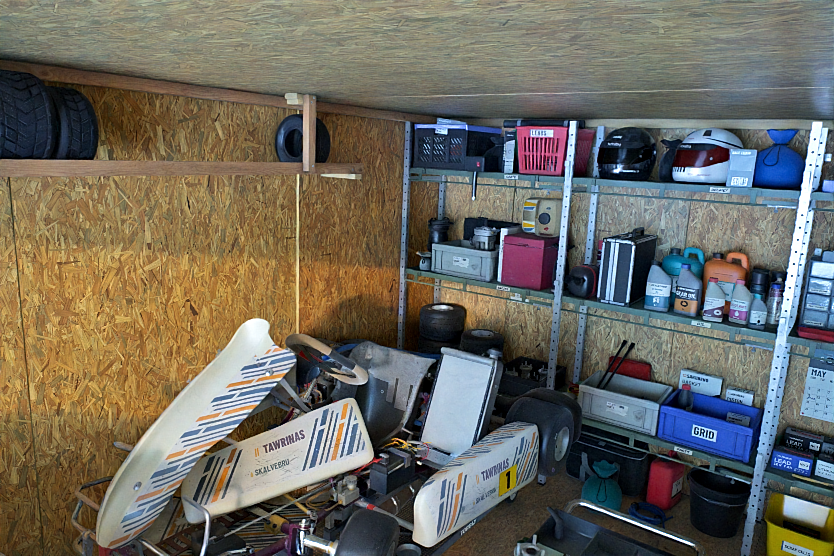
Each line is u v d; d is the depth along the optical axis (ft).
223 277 8.917
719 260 9.609
